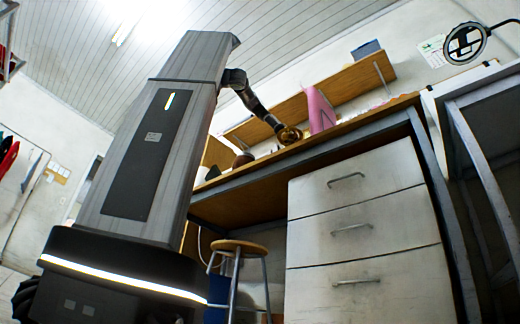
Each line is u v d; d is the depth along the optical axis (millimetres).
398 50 1694
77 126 3411
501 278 498
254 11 2191
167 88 784
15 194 2399
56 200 2844
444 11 1541
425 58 1480
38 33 2279
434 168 591
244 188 1273
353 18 2149
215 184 1262
